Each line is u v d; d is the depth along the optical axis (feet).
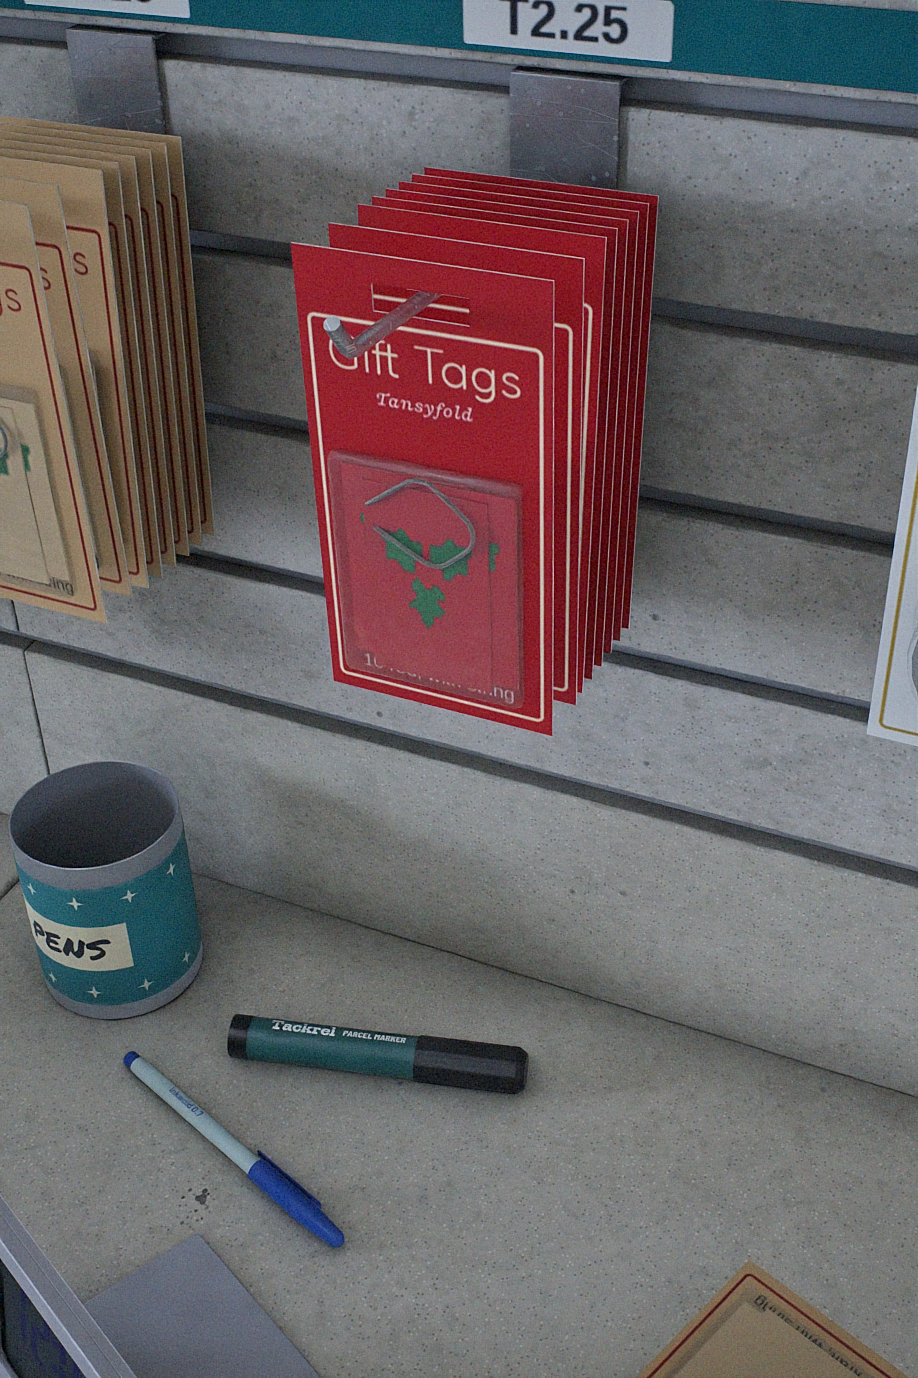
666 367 1.930
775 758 2.180
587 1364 2.079
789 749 2.162
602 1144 2.363
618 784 2.324
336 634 1.870
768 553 2.010
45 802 2.588
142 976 2.541
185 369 2.074
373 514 1.725
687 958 2.458
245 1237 2.248
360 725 2.533
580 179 1.838
